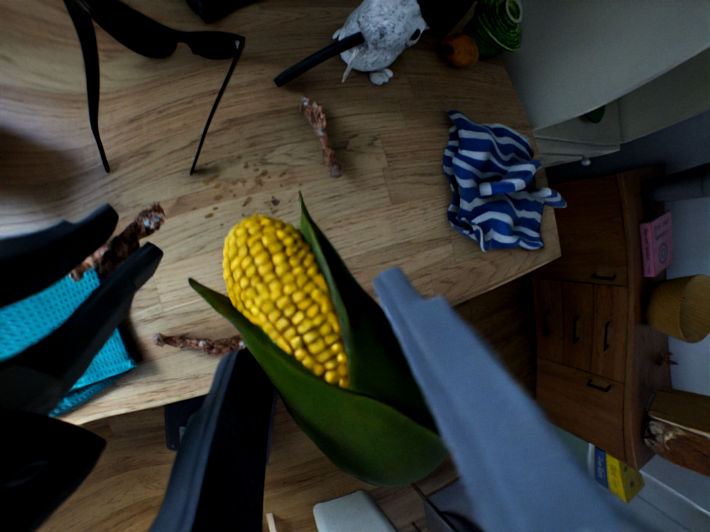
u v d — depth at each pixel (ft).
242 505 0.196
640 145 2.897
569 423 3.955
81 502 3.017
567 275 3.762
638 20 0.838
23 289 0.273
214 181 0.842
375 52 0.800
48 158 0.645
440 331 0.207
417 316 0.234
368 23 0.666
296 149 0.912
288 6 0.845
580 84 0.984
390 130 1.008
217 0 0.730
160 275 0.807
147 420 3.328
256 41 0.830
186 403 2.800
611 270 2.897
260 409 0.325
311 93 0.912
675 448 2.797
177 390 0.835
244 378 0.327
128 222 0.762
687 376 3.137
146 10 0.699
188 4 0.714
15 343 0.626
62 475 0.170
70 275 0.444
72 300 0.675
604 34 0.891
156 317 0.808
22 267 0.253
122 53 0.686
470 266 1.146
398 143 1.021
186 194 0.817
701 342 2.954
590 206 3.008
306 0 0.864
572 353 3.876
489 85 1.161
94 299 0.309
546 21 1.020
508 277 1.220
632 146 2.962
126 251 0.416
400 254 1.045
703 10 0.771
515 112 1.219
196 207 0.830
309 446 4.097
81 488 3.003
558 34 0.996
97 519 3.088
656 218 2.555
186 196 0.818
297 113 0.904
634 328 2.673
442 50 1.018
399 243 1.041
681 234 2.812
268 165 0.889
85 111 0.667
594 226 3.037
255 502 0.213
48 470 0.168
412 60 1.024
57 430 0.180
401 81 1.013
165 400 0.821
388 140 1.008
